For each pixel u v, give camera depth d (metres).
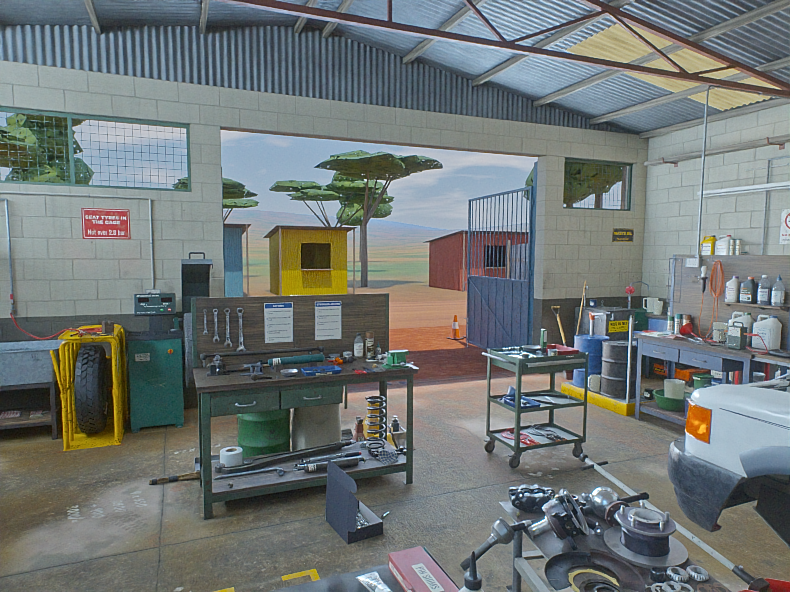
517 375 4.175
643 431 5.175
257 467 3.831
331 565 2.940
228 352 3.845
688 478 2.440
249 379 3.526
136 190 5.472
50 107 5.142
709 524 2.388
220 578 2.822
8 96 5.015
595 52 5.700
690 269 5.436
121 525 3.362
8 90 5.011
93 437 4.913
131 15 5.193
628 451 4.652
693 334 5.251
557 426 4.792
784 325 4.626
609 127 7.786
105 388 5.251
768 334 4.602
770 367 6.444
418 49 6.120
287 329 4.085
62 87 5.166
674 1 4.631
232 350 3.945
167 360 5.145
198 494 3.786
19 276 5.159
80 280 5.352
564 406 4.367
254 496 3.757
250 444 4.157
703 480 2.371
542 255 7.456
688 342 4.972
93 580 2.807
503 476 4.113
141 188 5.559
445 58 6.382
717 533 3.311
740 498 2.678
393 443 4.657
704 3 4.582
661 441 4.906
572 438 4.533
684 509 2.512
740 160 6.708
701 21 4.869
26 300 5.197
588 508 2.383
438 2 5.205
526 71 6.433
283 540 3.190
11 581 2.802
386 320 4.384
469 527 3.351
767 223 6.428
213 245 5.793
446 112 6.808
